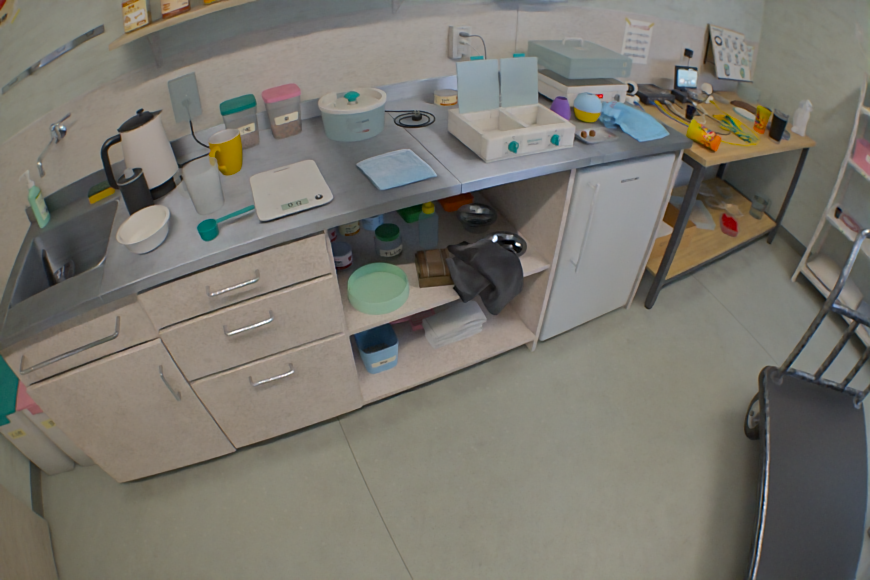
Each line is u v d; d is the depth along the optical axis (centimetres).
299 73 124.1
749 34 188.7
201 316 97.5
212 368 107.9
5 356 71.3
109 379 93.0
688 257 196.7
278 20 109.1
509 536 125.4
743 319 189.2
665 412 155.7
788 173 219.4
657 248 190.4
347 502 133.3
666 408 156.9
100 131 101.5
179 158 119.9
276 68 119.5
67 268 102.3
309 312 111.1
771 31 182.0
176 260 85.2
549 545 122.5
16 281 81.0
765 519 92.5
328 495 134.7
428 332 163.2
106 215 106.9
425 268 135.6
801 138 176.6
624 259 164.9
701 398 159.0
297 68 122.7
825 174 190.0
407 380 156.7
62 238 101.6
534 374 170.3
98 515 114.6
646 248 168.0
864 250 152.4
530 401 161.7
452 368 160.5
